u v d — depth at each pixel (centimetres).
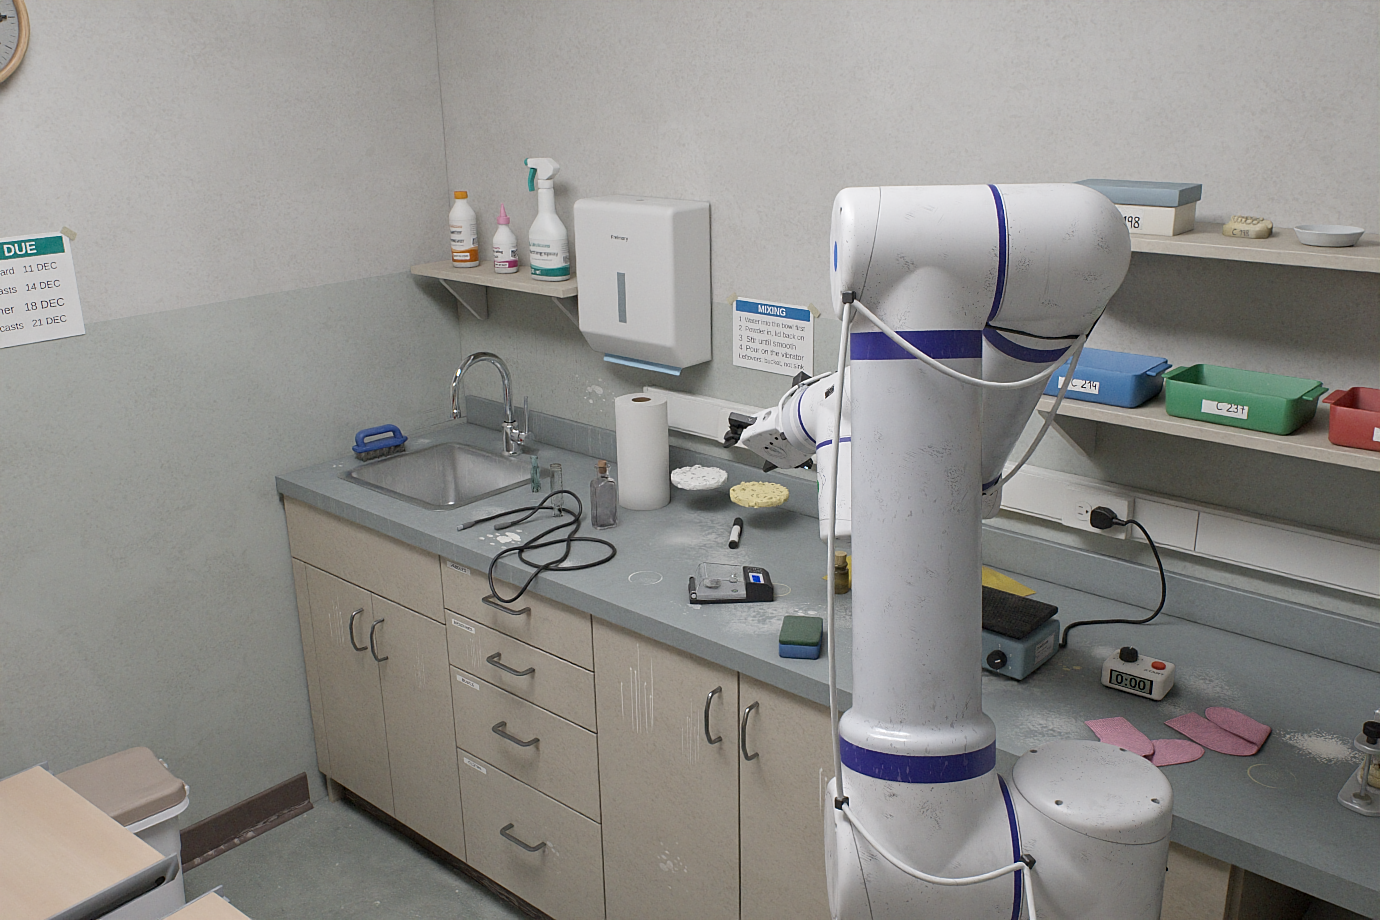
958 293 118.1
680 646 211.6
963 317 118.6
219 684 294.8
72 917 167.0
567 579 231.2
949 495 119.4
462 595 254.4
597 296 270.0
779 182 246.3
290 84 278.2
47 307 248.6
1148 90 194.5
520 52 286.1
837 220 121.6
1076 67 201.1
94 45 245.7
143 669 279.6
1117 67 196.8
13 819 186.6
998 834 121.8
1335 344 185.5
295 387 294.3
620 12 262.9
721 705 210.4
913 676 120.7
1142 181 188.8
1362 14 172.6
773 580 229.1
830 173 237.8
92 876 173.1
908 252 116.8
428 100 306.1
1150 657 197.6
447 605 259.0
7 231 240.6
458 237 298.9
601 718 233.5
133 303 261.6
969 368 119.6
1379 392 175.4
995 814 123.0
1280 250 165.8
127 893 172.8
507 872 269.4
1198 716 179.4
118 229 256.3
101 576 268.1
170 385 271.2
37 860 176.8
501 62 291.2
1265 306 190.8
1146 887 122.0
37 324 247.8
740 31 243.5
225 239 274.0
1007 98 210.3
